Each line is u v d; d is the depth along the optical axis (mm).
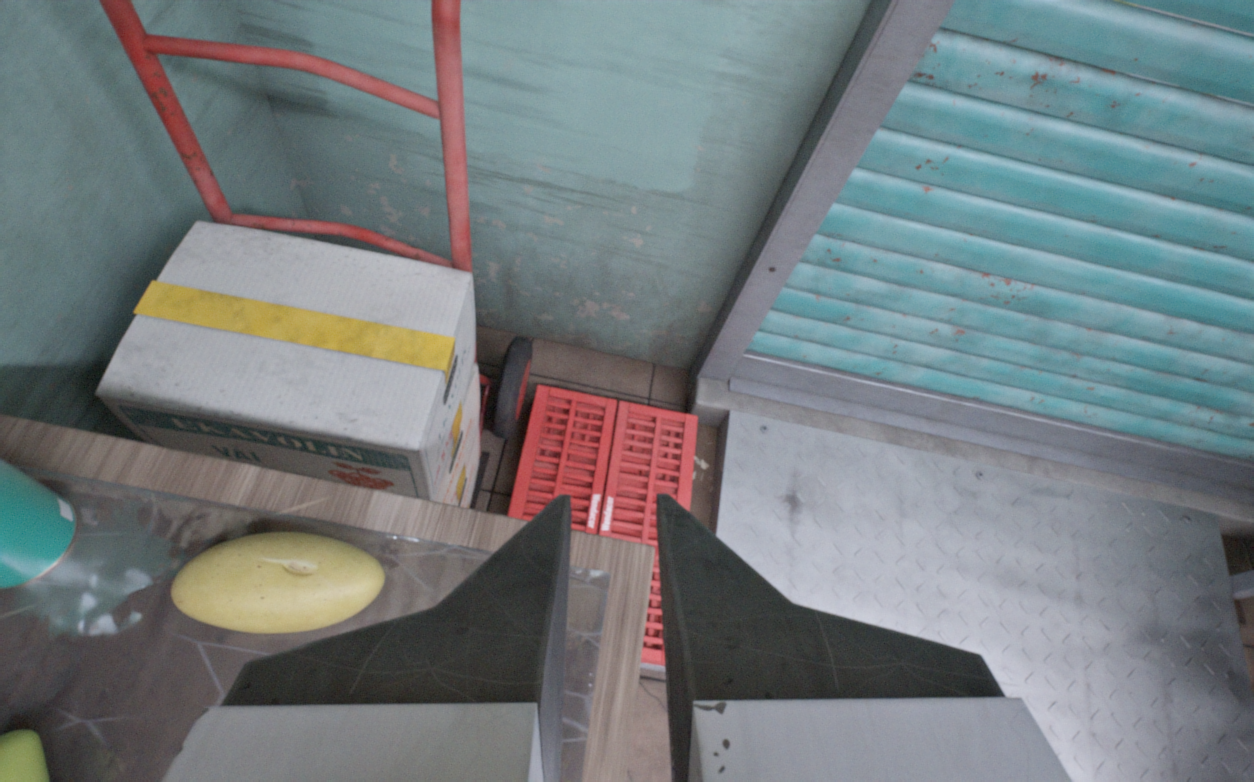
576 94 1046
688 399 1607
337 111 1147
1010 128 923
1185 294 1135
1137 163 937
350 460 818
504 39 986
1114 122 894
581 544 565
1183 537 1542
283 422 758
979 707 76
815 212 1074
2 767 395
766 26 910
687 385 1646
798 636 90
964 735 73
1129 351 1273
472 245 1390
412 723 75
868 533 1443
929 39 816
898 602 1393
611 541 570
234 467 552
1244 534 1644
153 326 791
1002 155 978
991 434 1580
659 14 919
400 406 789
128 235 886
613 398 1598
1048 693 1361
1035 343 1304
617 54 978
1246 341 1208
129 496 529
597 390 1602
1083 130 917
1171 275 1101
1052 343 1287
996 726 74
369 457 800
